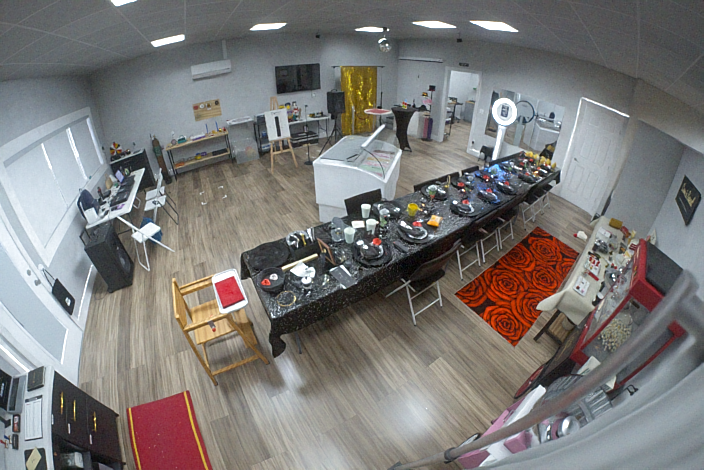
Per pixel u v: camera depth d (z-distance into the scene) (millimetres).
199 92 4930
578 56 2745
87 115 3221
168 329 2204
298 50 5566
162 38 2825
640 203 1897
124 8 1172
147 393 1613
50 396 709
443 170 5261
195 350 1524
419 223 2318
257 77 5454
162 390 1670
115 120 4125
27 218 1424
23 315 1077
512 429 351
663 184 1520
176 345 2066
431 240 2176
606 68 2526
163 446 1263
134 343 2005
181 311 1515
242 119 5516
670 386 102
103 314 2228
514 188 2987
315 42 5648
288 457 1363
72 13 759
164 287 2669
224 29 3442
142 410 1465
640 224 1943
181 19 2137
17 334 907
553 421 768
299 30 4816
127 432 1266
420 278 2069
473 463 982
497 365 1857
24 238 1342
